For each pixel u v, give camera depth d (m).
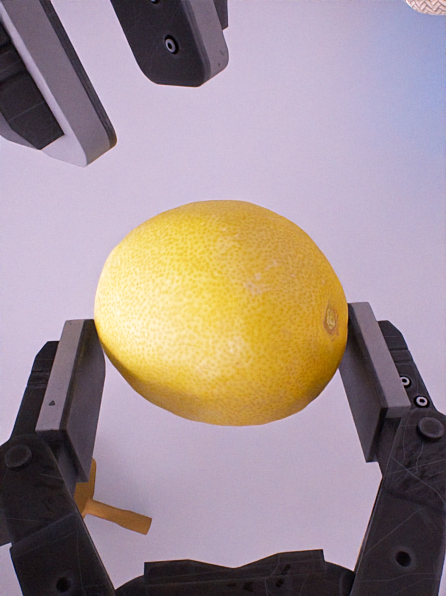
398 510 0.084
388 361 0.118
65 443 0.109
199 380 0.109
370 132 0.291
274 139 0.277
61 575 0.077
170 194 0.263
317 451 0.274
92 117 0.080
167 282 0.109
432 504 0.090
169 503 0.255
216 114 0.271
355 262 0.284
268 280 0.107
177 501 0.256
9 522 0.089
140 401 0.255
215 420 0.120
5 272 0.244
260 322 0.105
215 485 0.261
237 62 0.275
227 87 0.273
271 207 0.275
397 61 0.297
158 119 0.264
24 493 0.094
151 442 0.255
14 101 0.074
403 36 0.299
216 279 0.106
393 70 0.296
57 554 0.080
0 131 0.084
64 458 0.108
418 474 0.095
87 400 0.124
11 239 0.245
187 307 0.106
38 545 0.081
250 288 0.106
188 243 0.112
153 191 0.261
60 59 0.073
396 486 0.093
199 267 0.108
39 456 0.100
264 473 0.267
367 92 0.292
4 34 0.070
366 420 0.120
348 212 0.285
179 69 0.096
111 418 0.251
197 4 0.085
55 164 0.251
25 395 0.118
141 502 0.252
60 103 0.075
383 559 0.078
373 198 0.289
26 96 0.075
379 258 0.288
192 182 0.266
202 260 0.109
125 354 0.117
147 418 0.255
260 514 0.265
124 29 0.100
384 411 0.109
